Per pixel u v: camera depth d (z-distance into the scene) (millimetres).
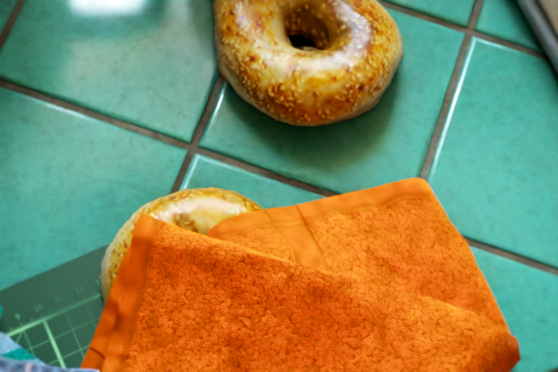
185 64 569
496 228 545
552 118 568
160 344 476
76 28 574
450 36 583
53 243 531
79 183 543
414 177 552
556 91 574
